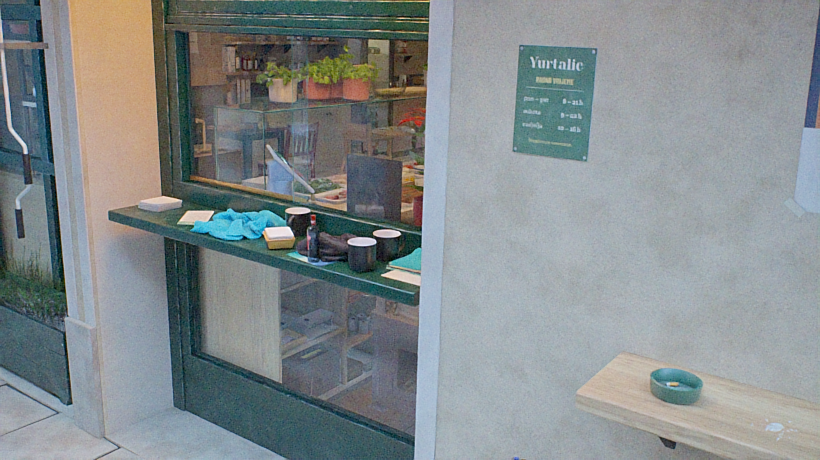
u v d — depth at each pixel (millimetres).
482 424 2108
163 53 3166
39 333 3603
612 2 1673
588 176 1785
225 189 3150
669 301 1728
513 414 2040
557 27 1759
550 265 1889
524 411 2018
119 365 3339
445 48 1937
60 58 2981
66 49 2933
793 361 1595
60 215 3193
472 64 1909
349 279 2366
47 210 3976
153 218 2976
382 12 2504
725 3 1539
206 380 3450
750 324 1632
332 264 2472
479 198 1972
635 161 1712
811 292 1548
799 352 1584
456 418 2158
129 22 3090
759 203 1575
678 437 1491
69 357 3338
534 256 1910
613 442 1880
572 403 1927
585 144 1770
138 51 3147
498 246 1967
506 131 1889
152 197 3328
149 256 3369
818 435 1452
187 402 3572
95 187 3095
